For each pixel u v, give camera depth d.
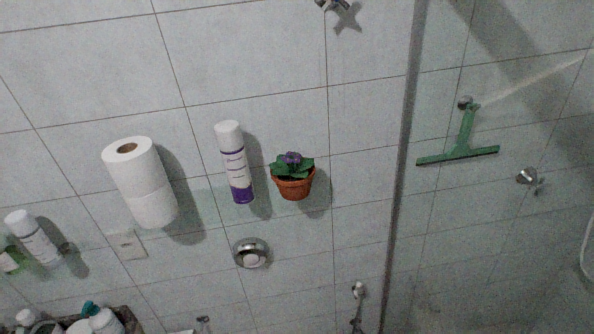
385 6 0.690
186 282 1.113
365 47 0.734
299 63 0.733
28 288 1.018
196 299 1.175
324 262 1.160
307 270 1.172
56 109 0.713
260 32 0.683
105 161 0.673
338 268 1.192
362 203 1.018
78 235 0.926
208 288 1.149
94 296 1.085
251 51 0.703
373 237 1.120
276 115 0.799
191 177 0.868
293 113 0.803
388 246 1.145
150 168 0.707
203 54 0.692
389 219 1.079
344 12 0.685
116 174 0.686
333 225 1.056
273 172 0.779
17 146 0.749
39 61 0.654
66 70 0.671
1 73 0.656
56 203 0.853
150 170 0.709
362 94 0.801
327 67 0.748
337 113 0.821
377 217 1.065
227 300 1.206
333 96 0.792
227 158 0.738
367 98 0.809
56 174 0.804
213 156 0.840
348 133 0.860
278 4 0.657
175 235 0.980
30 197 0.831
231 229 1.000
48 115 0.718
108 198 0.868
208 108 0.763
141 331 1.227
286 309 1.297
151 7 0.628
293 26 0.686
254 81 0.742
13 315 1.081
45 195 0.834
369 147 0.897
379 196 1.011
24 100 0.693
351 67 0.756
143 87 0.713
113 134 0.766
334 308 1.345
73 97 0.704
